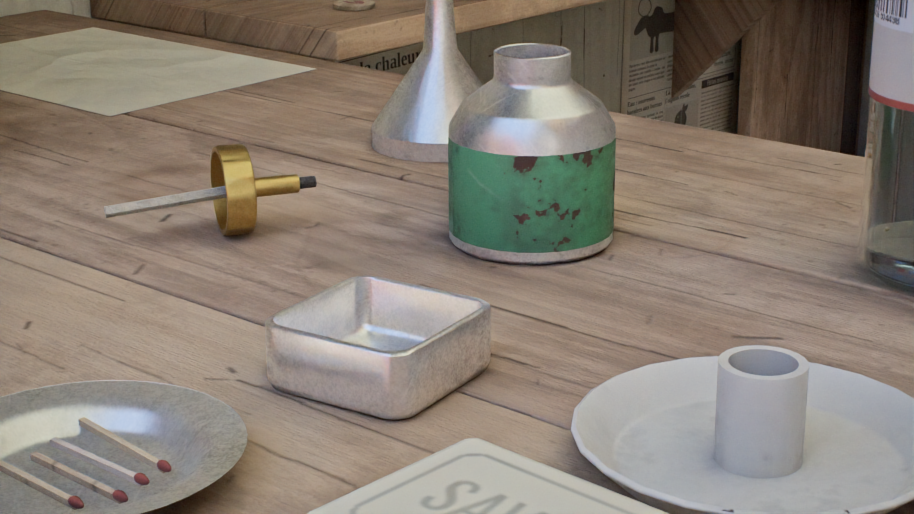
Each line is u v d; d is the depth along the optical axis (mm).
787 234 698
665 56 2064
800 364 470
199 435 484
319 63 1052
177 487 447
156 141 860
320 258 671
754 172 793
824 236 695
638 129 878
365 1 1262
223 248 685
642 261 665
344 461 486
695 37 2047
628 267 658
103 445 495
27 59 1068
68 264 665
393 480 334
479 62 1774
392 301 570
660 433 499
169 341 581
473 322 535
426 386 516
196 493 467
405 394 508
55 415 501
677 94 2095
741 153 828
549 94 652
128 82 998
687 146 842
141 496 463
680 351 570
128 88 982
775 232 700
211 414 493
